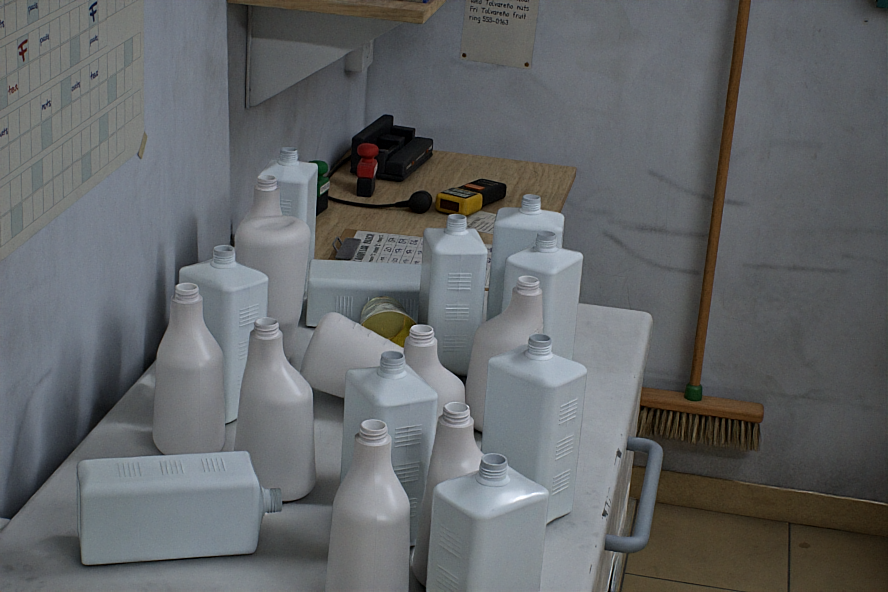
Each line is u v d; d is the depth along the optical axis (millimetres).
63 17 1948
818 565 3549
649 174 3512
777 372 3606
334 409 2124
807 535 3665
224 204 2672
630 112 3475
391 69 3542
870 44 3335
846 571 3533
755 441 3594
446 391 1883
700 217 3522
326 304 2344
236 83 2650
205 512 1745
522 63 3482
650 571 3481
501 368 1842
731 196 3494
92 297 2159
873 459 3632
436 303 2189
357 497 1628
